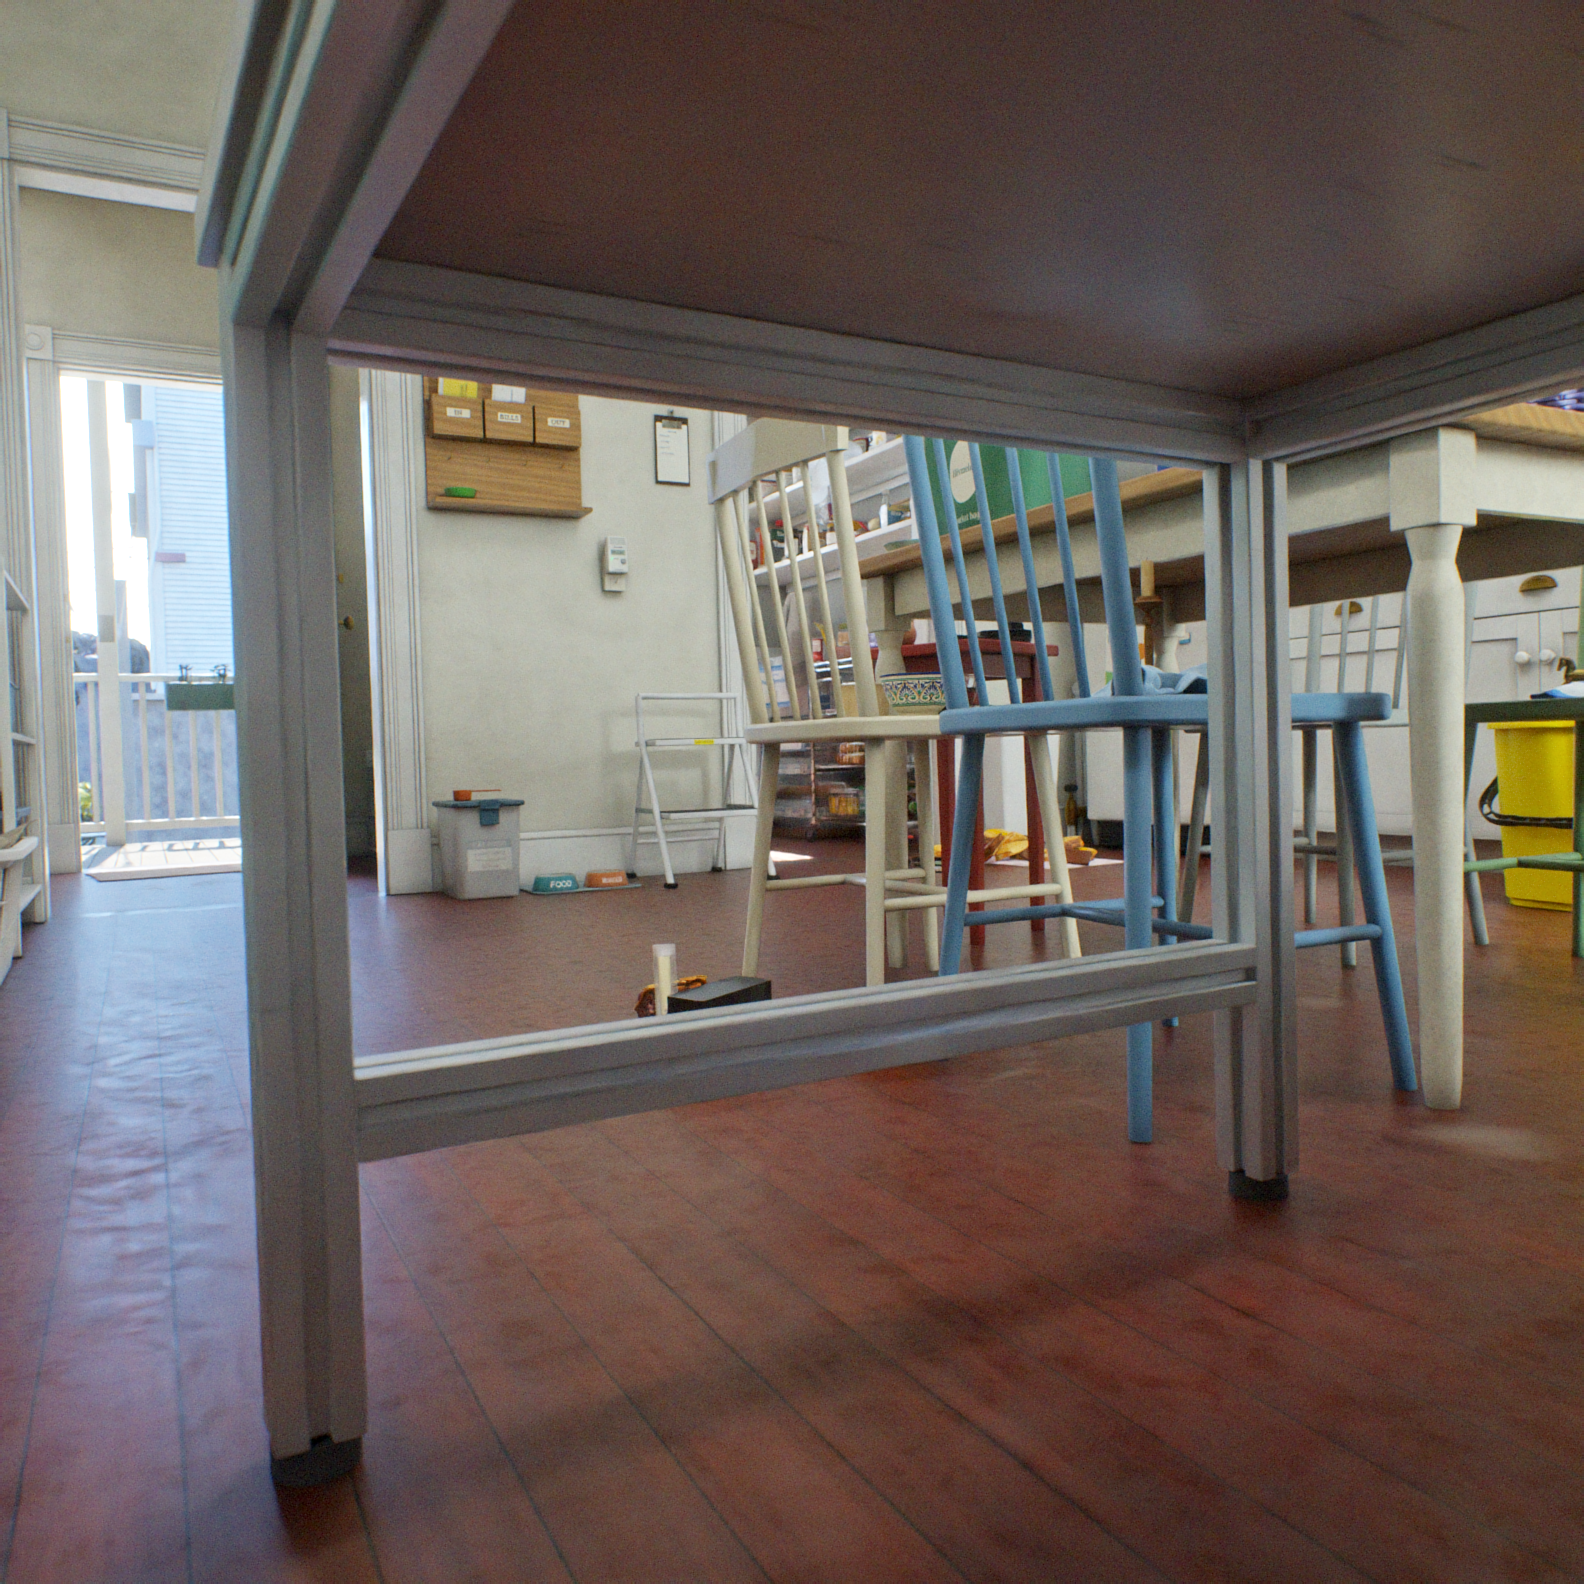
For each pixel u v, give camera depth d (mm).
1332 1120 1310
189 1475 711
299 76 452
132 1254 1040
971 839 1590
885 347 879
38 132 3418
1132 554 1723
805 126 576
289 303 673
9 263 3388
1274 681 1083
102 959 2699
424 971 2420
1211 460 1063
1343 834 2218
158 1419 774
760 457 1867
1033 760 1940
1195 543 1620
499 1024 1911
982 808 2546
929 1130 1316
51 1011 2121
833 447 1714
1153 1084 1468
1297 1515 645
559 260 723
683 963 2426
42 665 5033
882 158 610
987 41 511
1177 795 2610
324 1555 635
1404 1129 1273
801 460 1781
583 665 4158
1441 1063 1334
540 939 2809
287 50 473
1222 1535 631
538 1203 1132
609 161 605
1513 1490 661
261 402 679
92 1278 993
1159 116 577
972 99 557
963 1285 933
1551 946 2334
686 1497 676
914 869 2236
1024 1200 1105
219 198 632
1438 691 1316
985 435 962
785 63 523
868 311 821
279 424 694
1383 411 950
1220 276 777
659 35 500
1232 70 539
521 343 750
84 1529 663
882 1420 748
